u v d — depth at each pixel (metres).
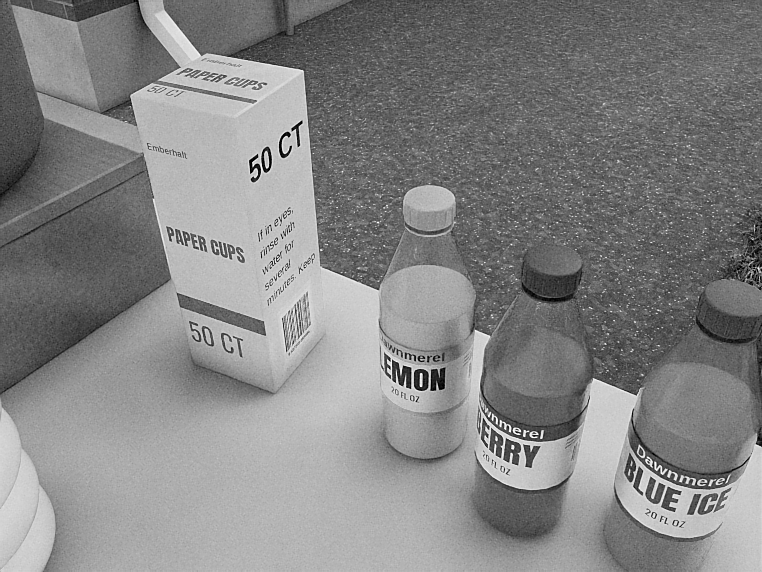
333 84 3.071
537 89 2.983
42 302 0.666
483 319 1.871
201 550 0.535
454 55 3.296
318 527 0.548
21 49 0.652
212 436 0.620
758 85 2.965
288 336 0.650
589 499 0.562
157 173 0.564
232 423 0.630
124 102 2.976
